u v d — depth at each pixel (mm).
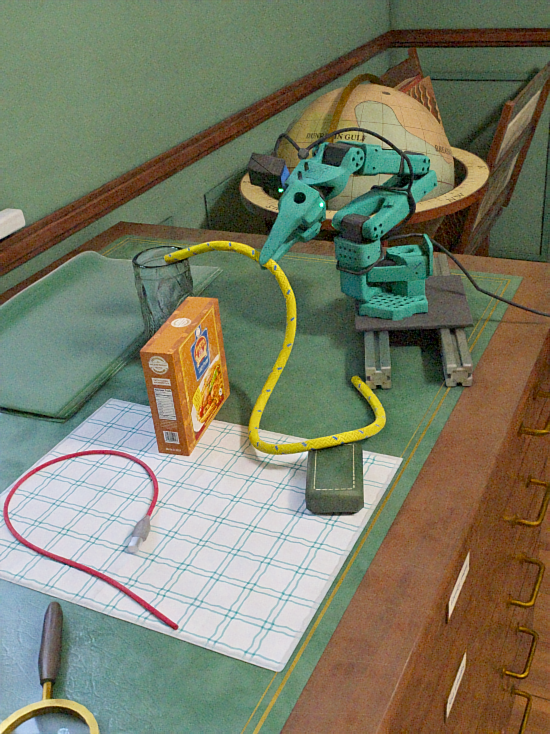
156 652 696
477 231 2407
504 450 901
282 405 1003
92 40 1512
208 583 758
